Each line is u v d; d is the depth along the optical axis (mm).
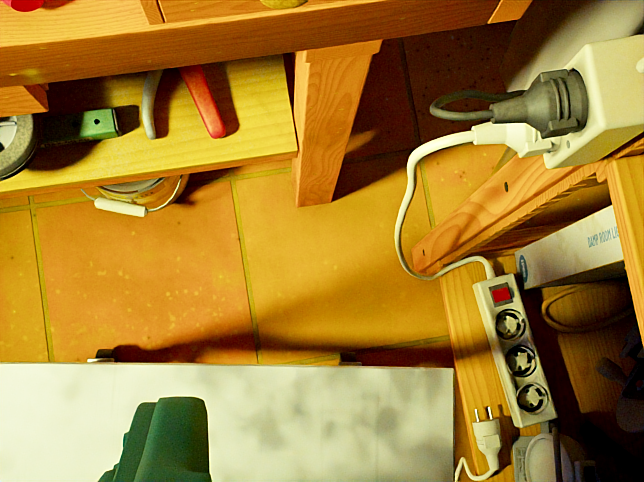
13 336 1454
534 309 1296
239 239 1499
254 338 1479
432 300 1506
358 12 681
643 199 616
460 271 1297
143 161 1102
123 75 1115
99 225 1487
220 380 604
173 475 130
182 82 1119
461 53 1568
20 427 592
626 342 1202
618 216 624
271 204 1510
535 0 1124
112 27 649
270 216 1507
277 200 1512
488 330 1266
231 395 603
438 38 1569
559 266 1110
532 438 1267
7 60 669
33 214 1484
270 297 1489
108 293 1472
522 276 1278
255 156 1113
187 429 143
